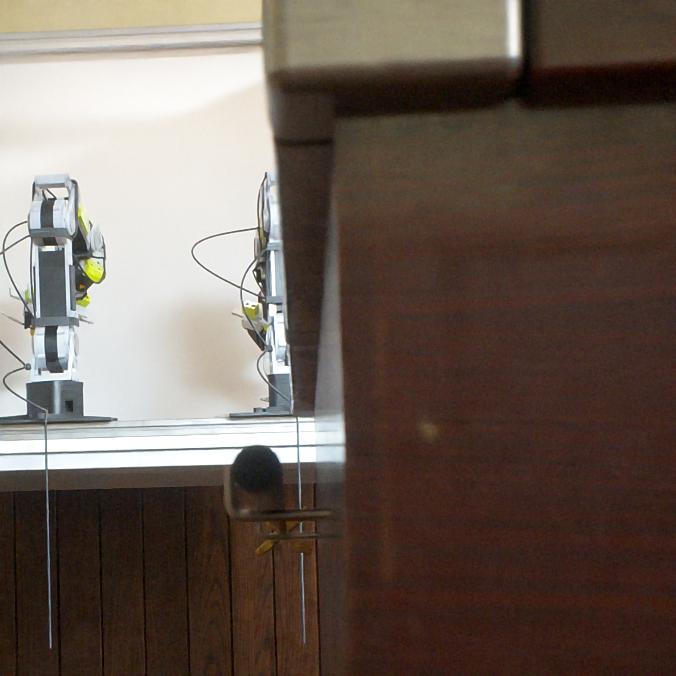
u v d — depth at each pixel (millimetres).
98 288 4508
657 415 909
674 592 903
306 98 911
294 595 4785
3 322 4520
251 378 4467
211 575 4805
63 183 3735
